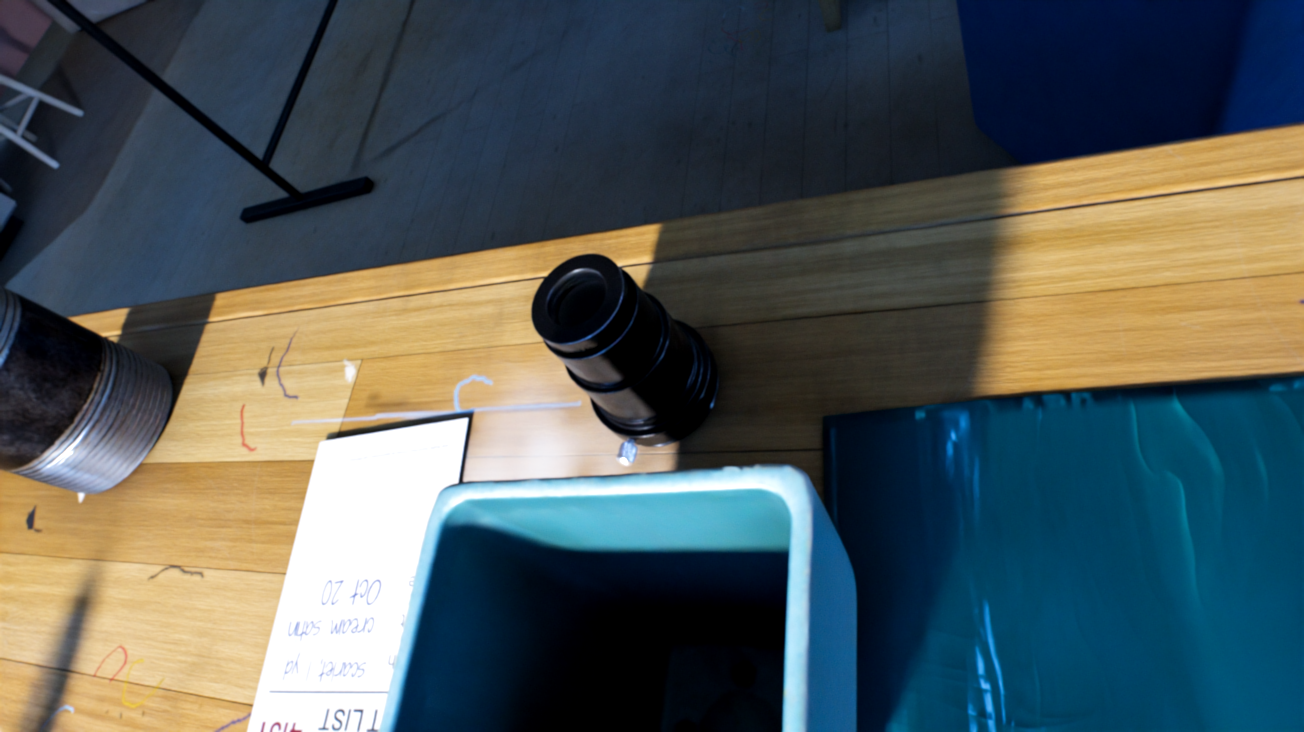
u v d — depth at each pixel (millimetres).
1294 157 211
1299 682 160
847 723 142
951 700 185
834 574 141
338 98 2355
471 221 1813
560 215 1694
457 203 1867
